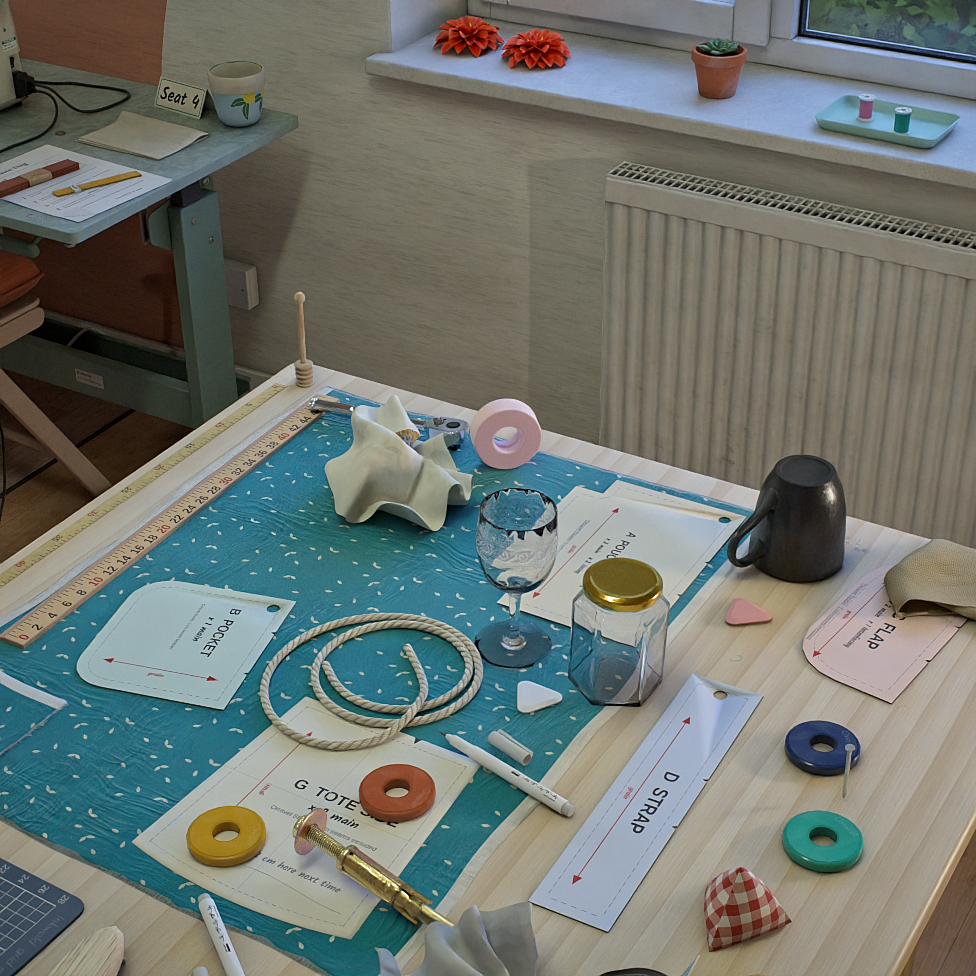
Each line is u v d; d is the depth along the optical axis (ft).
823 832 4.323
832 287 9.013
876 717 4.713
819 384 9.309
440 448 5.717
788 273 9.091
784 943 4.031
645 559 5.352
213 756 4.609
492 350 10.793
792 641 5.004
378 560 5.376
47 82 10.846
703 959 3.993
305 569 5.340
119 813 4.428
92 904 4.163
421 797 4.418
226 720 4.734
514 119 9.916
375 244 10.883
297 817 4.406
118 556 5.383
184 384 10.790
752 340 9.416
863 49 9.586
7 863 4.270
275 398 6.258
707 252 9.286
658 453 10.084
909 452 9.216
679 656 4.951
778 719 4.711
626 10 10.089
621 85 9.624
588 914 4.109
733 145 9.276
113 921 4.116
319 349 11.556
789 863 4.250
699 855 4.277
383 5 10.016
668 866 4.247
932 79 9.415
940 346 8.834
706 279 9.367
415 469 5.564
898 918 4.092
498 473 5.800
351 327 11.315
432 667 4.920
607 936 4.056
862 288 8.910
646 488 5.699
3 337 10.195
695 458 9.963
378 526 5.537
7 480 11.520
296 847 4.209
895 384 9.070
